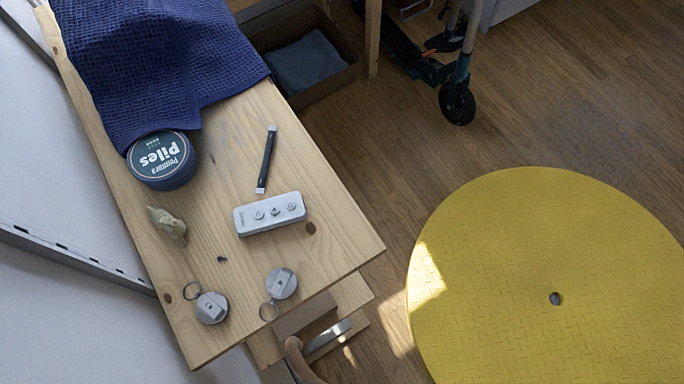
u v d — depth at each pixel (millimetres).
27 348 285
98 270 430
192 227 572
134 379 397
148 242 565
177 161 570
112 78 636
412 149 1761
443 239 1518
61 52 698
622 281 1445
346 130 1805
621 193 1572
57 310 342
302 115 1840
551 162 1722
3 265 309
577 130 1778
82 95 662
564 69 1903
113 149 623
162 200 589
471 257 1490
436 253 1498
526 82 1880
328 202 583
